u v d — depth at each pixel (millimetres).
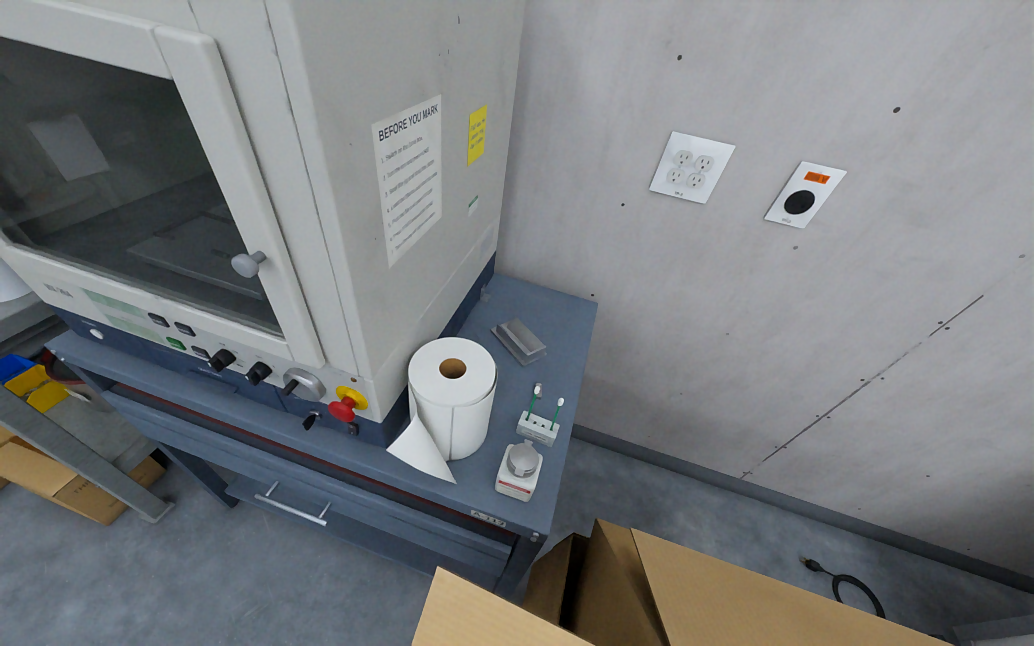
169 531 1195
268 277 384
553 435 662
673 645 362
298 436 634
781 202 812
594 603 622
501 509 593
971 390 969
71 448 919
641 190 886
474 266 811
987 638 1094
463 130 537
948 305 853
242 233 351
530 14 733
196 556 1159
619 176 880
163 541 1175
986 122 646
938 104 649
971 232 753
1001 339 867
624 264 1025
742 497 1542
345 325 431
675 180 844
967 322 865
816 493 1412
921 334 913
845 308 926
